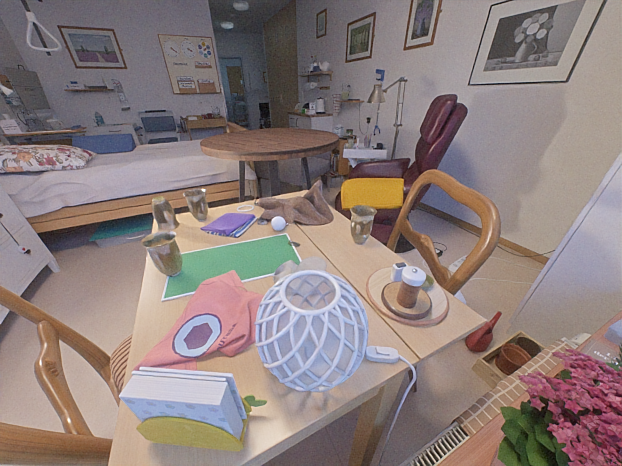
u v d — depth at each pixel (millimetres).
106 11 3152
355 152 2494
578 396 280
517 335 1198
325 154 2907
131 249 2082
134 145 2466
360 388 394
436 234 2195
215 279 606
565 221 1636
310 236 812
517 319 1231
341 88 3498
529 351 1167
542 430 315
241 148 1272
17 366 1192
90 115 3555
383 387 470
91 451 376
